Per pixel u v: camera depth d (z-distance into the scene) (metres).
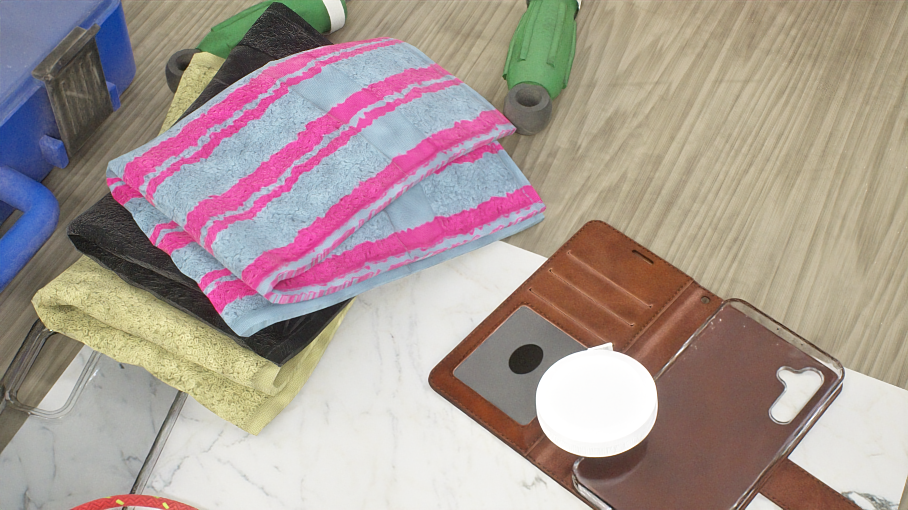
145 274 0.616
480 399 0.609
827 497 0.585
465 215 0.658
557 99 0.733
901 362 0.634
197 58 0.704
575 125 0.722
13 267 0.621
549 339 0.630
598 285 0.649
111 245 0.615
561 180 0.698
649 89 0.739
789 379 0.623
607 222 0.682
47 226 0.635
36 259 0.662
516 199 0.673
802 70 0.750
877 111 0.732
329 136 0.647
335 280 0.604
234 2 0.776
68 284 0.606
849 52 0.759
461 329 0.637
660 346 0.631
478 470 0.592
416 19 0.770
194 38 0.758
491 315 0.639
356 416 0.608
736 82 0.743
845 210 0.689
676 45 0.760
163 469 0.590
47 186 0.690
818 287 0.659
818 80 0.745
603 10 0.777
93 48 0.664
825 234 0.679
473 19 0.771
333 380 0.619
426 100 0.679
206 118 0.648
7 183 0.645
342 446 0.598
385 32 0.763
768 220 0.684
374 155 0.643
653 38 0.764
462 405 0.609
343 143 0.645
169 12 0.770
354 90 0.669
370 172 0.636
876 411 0.613
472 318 0.641
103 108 0.692
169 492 0.583
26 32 0.752
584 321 0.636
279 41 0.711
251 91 0.661
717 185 0.698
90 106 0.680
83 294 0.601
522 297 0.644
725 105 0.733
